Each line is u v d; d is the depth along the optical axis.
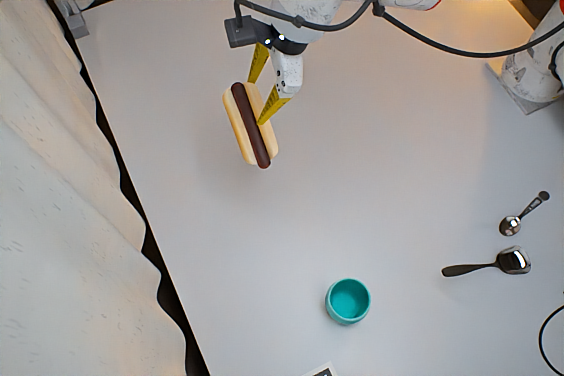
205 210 0.963
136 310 0.586
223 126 1.037
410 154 1.010
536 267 0.917
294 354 0.858
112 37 1.129
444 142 1.020
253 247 0.933
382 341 0.866
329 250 0.931
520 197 0.972
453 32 1.132
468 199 0.971
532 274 0.912
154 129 1.034
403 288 0.902
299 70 0.638
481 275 0.911
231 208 0.964
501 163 1.001
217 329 0.875
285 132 1.031
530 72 1.003
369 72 1.089
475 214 0.958
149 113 1.049
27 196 0.428
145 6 1.165
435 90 1.070
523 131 1.030
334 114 1.047
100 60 1.104
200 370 1.112
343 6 1.163
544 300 0.893
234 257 0.926
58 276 0.375
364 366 0.850
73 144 0.618
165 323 0.743
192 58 1.105
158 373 0.643
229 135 1.028
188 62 1.101
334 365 0.850
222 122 1.040
